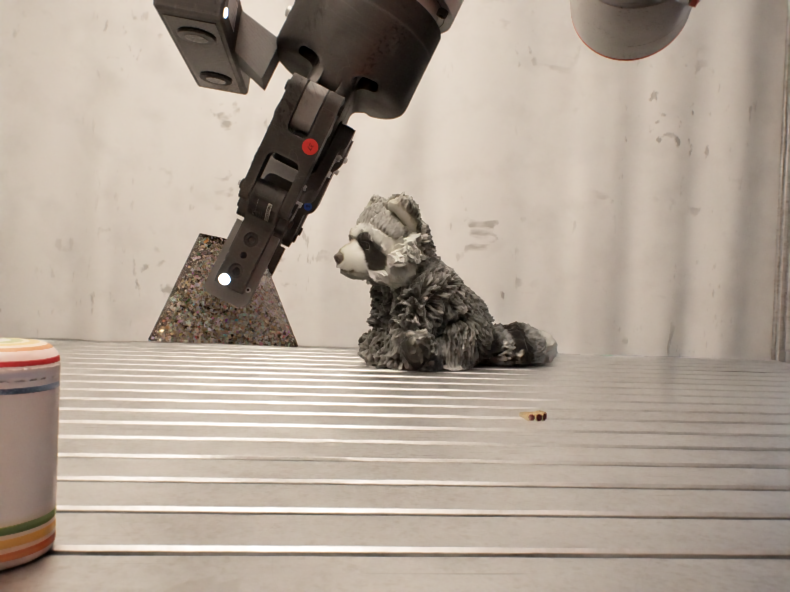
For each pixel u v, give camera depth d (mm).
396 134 1202
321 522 326
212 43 370
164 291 1192
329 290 1202
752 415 662
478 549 301
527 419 593
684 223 1258
